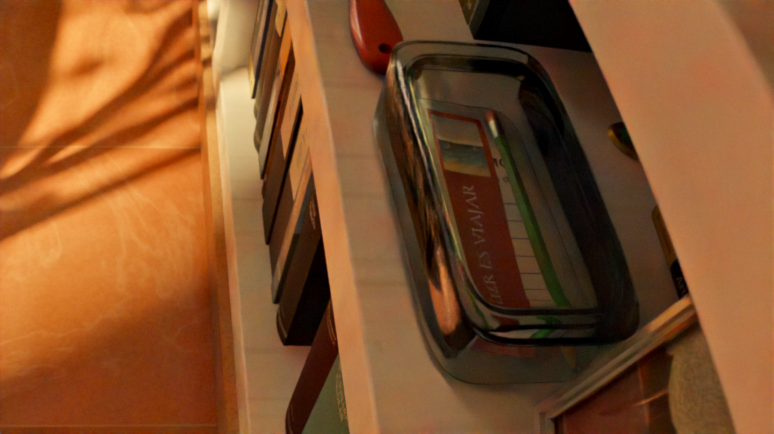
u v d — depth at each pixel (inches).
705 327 6.69
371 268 17.99
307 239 28.73
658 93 7.15
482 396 16.81
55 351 38.94
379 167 19.28
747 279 6.12
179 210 42.98
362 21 20.78
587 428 15.19
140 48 48.14
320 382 27.33
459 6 22.28
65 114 45.42
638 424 13.79
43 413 37.54
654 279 18.52
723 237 6.40
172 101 46.35
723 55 6.15
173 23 49.33
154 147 44.75
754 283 6.04
